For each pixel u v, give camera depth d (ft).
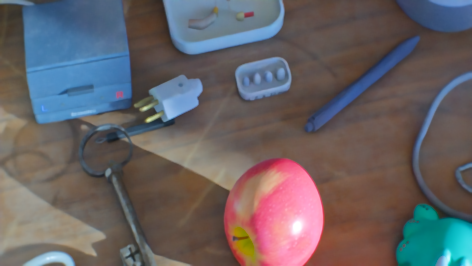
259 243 2.835
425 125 3.247
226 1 3.506
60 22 3.192
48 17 3.201
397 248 3.000
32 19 3.197
